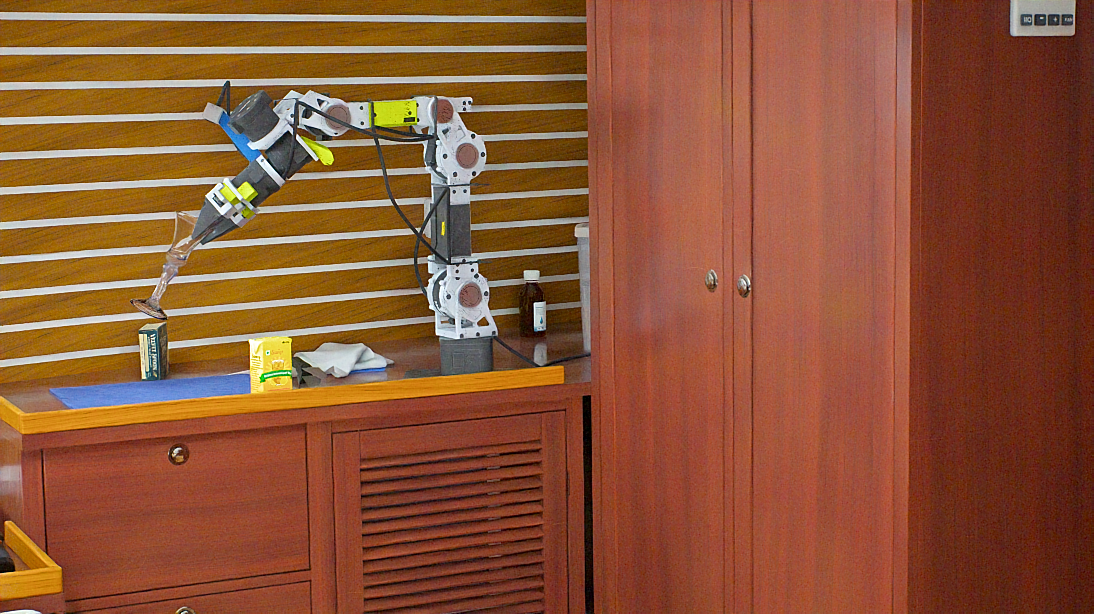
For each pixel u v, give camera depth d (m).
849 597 2.579
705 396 2.876
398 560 3.100
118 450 2.867
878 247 2.460
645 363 3.031
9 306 3.275
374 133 2.988
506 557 3.189
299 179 3.598
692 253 2.881
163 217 3.446
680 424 2.947
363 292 3.696
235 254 3.531
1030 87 2.461
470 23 3.782
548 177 3.925
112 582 2.884
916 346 2.422
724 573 2.856
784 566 2.715
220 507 2.947
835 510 2.594
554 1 3.894
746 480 2.780
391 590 3.094
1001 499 2.509
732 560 2.830
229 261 3.525
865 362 2.510
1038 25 2.438
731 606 2.841
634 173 3.021
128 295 3.416
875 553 2.511
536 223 3.923
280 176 3.019
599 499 3.191
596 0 3.083
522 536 3.187
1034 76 2.462
